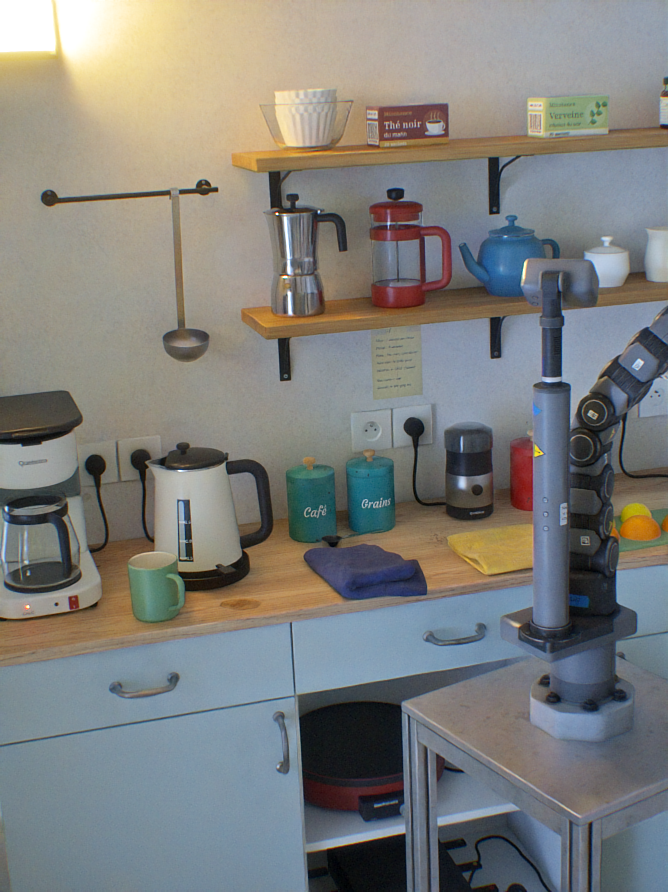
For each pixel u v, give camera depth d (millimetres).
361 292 2600
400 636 2305
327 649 2271
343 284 2586
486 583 2314
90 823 2230
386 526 2568
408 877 2260
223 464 2331
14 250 2395
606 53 2616
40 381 2469
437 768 2534
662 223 2745
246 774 2289
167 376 2534
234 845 2319
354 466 2547
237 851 2323
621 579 2402
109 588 2350
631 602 2421
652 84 2660
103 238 2434
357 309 2473
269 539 2557
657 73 2657
